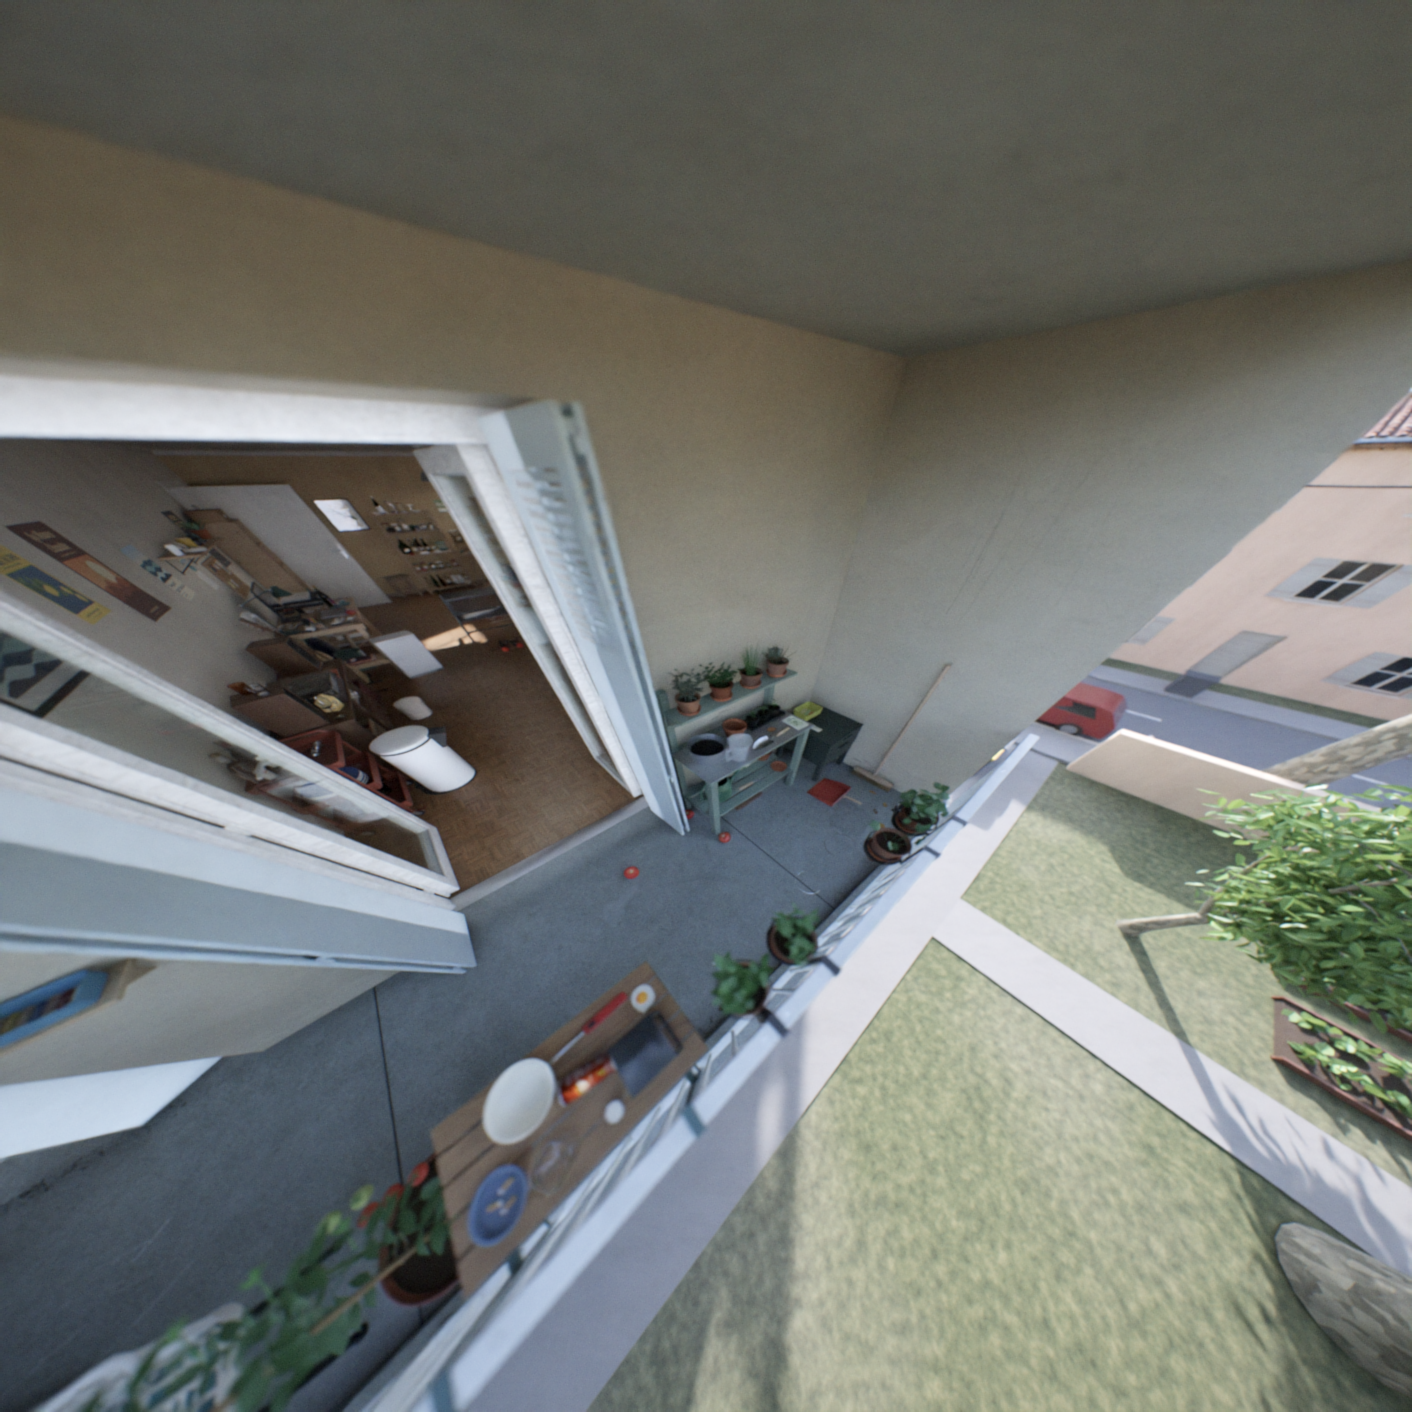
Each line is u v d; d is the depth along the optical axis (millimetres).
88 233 380
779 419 1000
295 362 499
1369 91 332
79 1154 1153
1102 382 905
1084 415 954
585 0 258
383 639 3481
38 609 1441
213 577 3120
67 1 254
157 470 3874
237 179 406
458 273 534
